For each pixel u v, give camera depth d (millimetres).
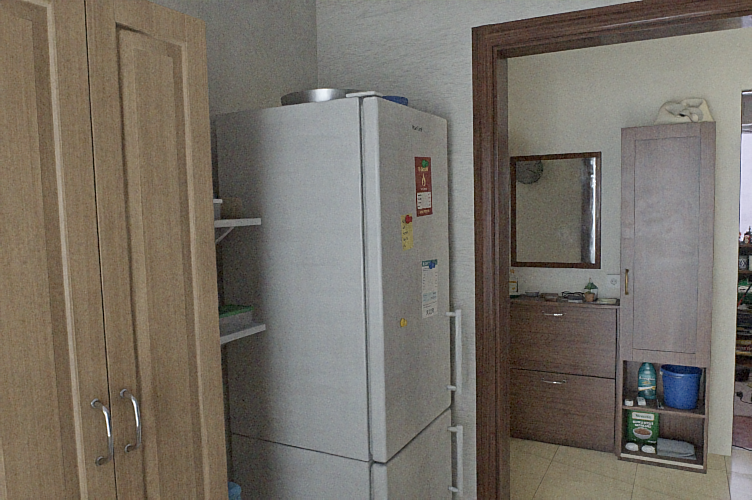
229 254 2097
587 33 2133
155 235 1363
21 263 1083
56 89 1138
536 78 3692
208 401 1524
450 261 2462
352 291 1870
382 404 1856
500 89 2347
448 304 2343
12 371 1071
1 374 1053
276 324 2024
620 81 3466
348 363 1901
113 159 1256
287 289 1989
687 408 3226
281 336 2019
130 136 1300
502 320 2427
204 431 1515
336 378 1928
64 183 1156
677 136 3052
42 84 1116
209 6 2064
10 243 1064
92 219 1214
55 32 1131
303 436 2012
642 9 2030
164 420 1395
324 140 1870
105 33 1231
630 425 3490
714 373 3365
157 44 1363
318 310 1937
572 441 3560
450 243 2455
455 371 2494
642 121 3429
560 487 3065
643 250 3185
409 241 1999
